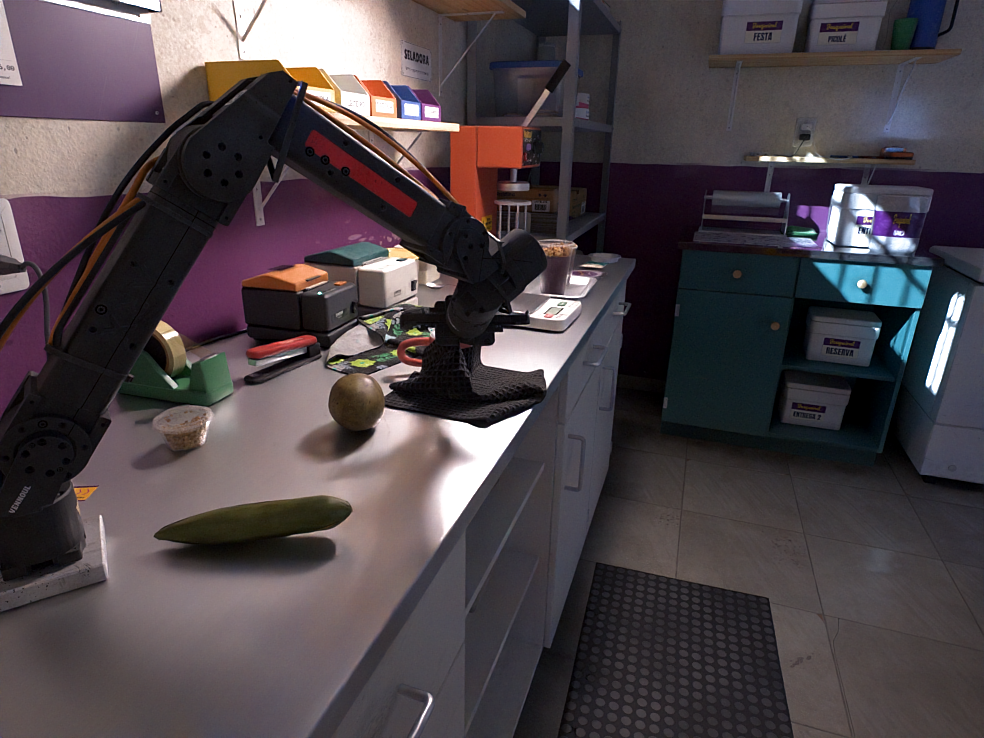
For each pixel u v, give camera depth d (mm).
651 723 1368
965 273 2176
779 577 1848
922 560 1935
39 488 468
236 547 556
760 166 2724
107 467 687
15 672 423
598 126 2484
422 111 1401
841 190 2326
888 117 2510
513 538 1371
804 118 2604
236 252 1164
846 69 2508
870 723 1383
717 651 1566
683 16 2638
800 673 1511
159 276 485
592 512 1945
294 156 520
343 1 1383
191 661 435
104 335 475
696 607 1714
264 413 829
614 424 2838
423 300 1433
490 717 1262
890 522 2130
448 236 626
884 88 2486
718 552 1956
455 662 732
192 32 1004
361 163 556
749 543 2004
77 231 862
